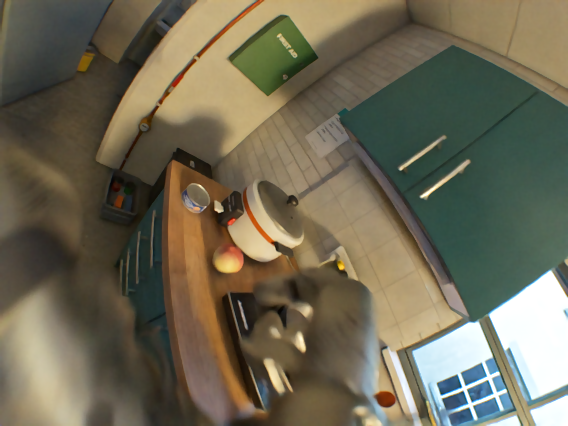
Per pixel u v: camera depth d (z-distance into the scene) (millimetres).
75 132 1038
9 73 459
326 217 912
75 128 1045
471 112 375
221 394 309
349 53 1110
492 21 411
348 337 83
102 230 1010
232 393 328
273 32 815
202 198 590
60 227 54
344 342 82
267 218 564
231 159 1543
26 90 657
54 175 54
